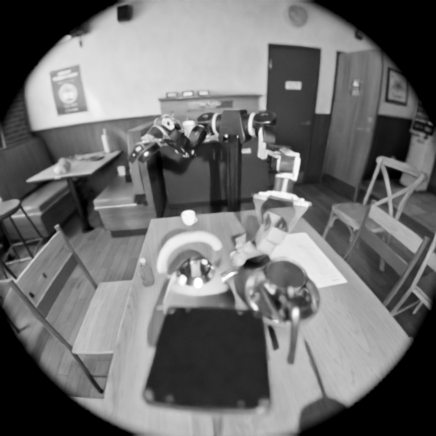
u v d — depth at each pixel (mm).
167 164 2441
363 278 1567
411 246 730
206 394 244
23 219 1956
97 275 1712
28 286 610
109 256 1939
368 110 2279
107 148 2663
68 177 1874
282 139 3055
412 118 3084
